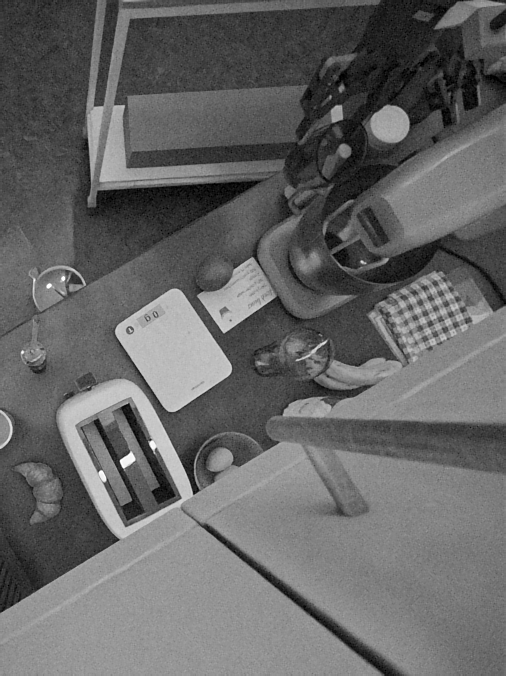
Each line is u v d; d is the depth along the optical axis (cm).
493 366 19.1
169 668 12.8
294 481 19.4
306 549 14.4
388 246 52.0
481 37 32.7
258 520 18.0
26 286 170.1
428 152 48.7
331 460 14.6
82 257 170.7
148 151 140.1
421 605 10.1
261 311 78.1
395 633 9.8
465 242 78.8
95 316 77.9
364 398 24.0
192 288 78.2
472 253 78.7
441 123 79.7
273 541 15.9
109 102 108.9
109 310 78.0
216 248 78.5
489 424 8.6
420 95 72.9
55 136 172.7
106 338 77.8
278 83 174.0
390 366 71.1
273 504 18.5
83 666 15.3
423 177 47.9
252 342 77.9
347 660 9.8
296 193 65.0
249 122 140.3
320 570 13.1
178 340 76.0
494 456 8.1
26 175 172.0
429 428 9.7
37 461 76.8
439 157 47.8
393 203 48.9
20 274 170.3
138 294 78.1
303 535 15.2
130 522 57.5
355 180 65.0
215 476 73.9
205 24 174.9
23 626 21.2
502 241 78.8
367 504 14.9
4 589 59.9
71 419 58.2
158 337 76.0
